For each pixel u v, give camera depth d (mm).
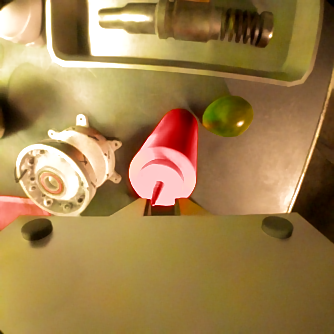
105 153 306
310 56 190
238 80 255
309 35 188
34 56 274
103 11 208
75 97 296
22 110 318
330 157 600
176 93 274
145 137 311
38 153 248
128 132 311
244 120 223
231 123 225
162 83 271
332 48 217
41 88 296
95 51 258
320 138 688
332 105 395
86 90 289
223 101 228
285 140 282
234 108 220
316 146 680
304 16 192
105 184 364
